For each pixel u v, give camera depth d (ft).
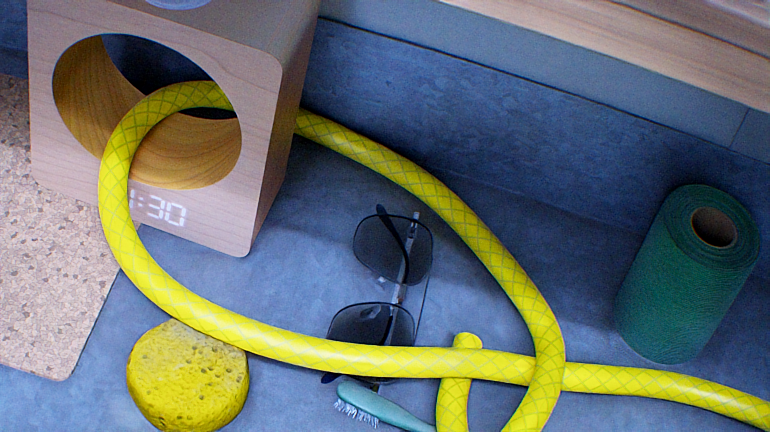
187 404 2.194
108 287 2.422
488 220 2.623
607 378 2.340
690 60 1.077
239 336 2.230
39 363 2.309
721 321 2.526
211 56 2.081
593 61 2.330
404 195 2.642
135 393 2.224
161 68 2.722
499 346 2.436
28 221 2.500
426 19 2.391
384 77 2.536
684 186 2.293
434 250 2.562
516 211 2.646
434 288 2.505
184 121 2.526
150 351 2.250
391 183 2.658
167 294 2.251
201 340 2.273
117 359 2.343
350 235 2.565
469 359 2.257
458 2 1.120
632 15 1.061
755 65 1.052
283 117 2.254
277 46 2.044
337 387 2.281
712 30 1.036
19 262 2.439
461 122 2.566
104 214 2.320
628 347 2.463
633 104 2.380
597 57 2.318
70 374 2.305
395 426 2.311
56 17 2.132
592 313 2.505
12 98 2.697
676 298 2.275
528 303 2.383
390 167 2.621
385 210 2.583
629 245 2.623
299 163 2.668
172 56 2.681
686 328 2.328
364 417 2.303
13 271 2.425
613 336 2.476
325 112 2.674
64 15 2.121
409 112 2.593
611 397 2.389
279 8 2.097
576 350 2.447
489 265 2.488
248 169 2.278
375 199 2.628
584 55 2.326
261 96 2.116
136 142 2.409
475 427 2.324
